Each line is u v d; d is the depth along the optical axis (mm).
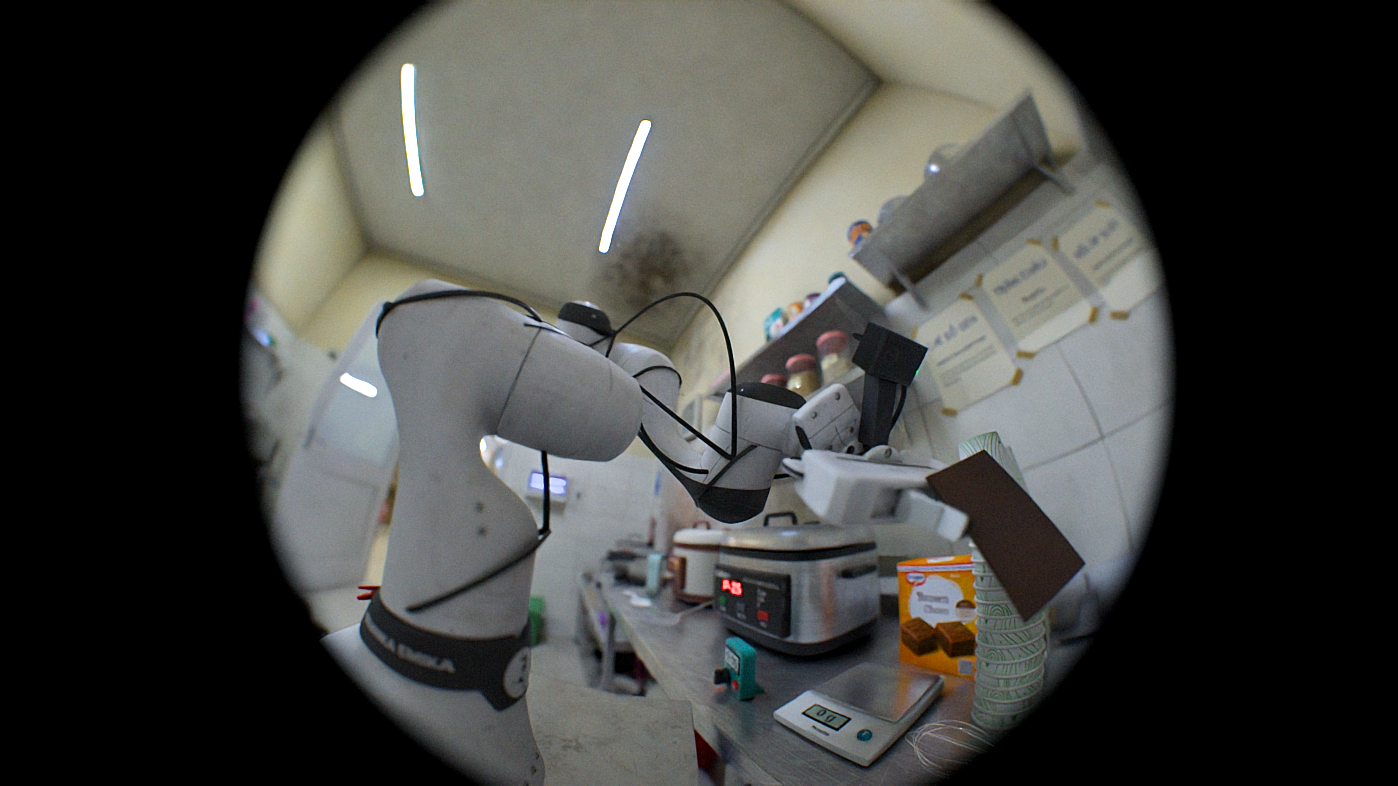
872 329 235
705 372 2210
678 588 734
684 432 2182
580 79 1108
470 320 153
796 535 456
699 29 890
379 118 801
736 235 2196
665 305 2963
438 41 557
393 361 118
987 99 414
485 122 1210
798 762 106
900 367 232
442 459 116
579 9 705
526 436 188
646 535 2338
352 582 746
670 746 122
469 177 1556
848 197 1147
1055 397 326
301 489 520
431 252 2137
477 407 149
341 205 1134
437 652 64
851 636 358
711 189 1852
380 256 1905
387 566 79
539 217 2003
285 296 789
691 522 1656
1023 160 346
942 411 586
